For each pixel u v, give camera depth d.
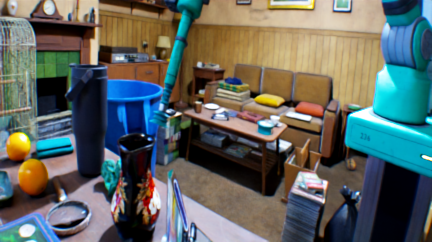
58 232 0.386
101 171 0.559
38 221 0.338
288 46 3.715
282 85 3.542
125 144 0.435
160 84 3.887
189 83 4.922
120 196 0.401
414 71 0.555
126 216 0.388
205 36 4.625
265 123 2.139
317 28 3.465
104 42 3.449
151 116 1.529
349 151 3.151
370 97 3.092
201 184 2.170
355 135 0.617
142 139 0.453
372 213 0.820
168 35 4.609
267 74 3.701
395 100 0.573
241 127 2.214
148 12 4.135
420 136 0.487
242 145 2.566
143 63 3.545
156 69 3.802
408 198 0.716
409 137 0.506
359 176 2.483
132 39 3.886
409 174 0.718
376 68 3.033
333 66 3.355
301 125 2.787
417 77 0.550
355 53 3.177
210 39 4.561
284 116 2.918
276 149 2.432
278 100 3.223
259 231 1.652
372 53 3.052
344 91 3.285
